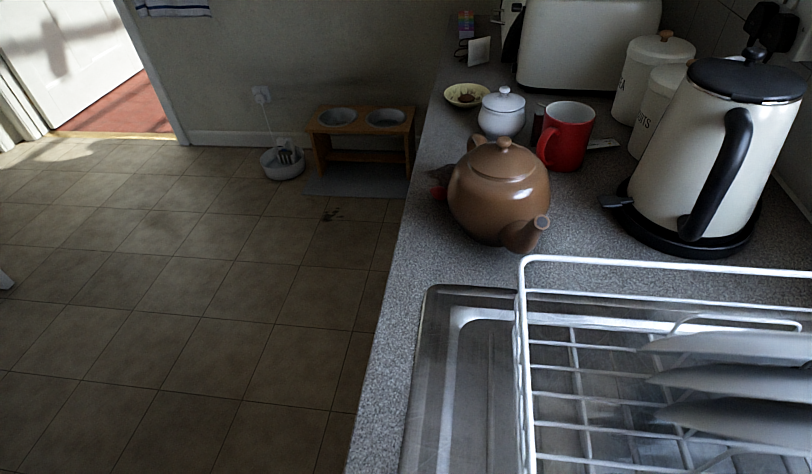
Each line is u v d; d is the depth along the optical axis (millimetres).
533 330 511
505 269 578
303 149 2550
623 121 836
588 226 631
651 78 677
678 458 401
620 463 377
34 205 2274
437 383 460
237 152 2564
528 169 537
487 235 565
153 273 1861
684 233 506
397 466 403
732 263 567
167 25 2169
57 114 2903
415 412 436
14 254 1995
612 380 460
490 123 778
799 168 649
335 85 2278
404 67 2162
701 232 492
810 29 596
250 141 2582
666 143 539
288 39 2140
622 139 800
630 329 475
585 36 848
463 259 594
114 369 1521
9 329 1672
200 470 1261
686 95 504
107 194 2314
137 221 2130
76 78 3026
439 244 618
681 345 326
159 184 2359
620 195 650
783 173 682
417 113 2328
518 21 1014
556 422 430
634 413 433
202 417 1379
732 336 311
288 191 2251
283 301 1715
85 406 1423
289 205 2164
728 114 461
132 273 1867
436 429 425
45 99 2812
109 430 1360
